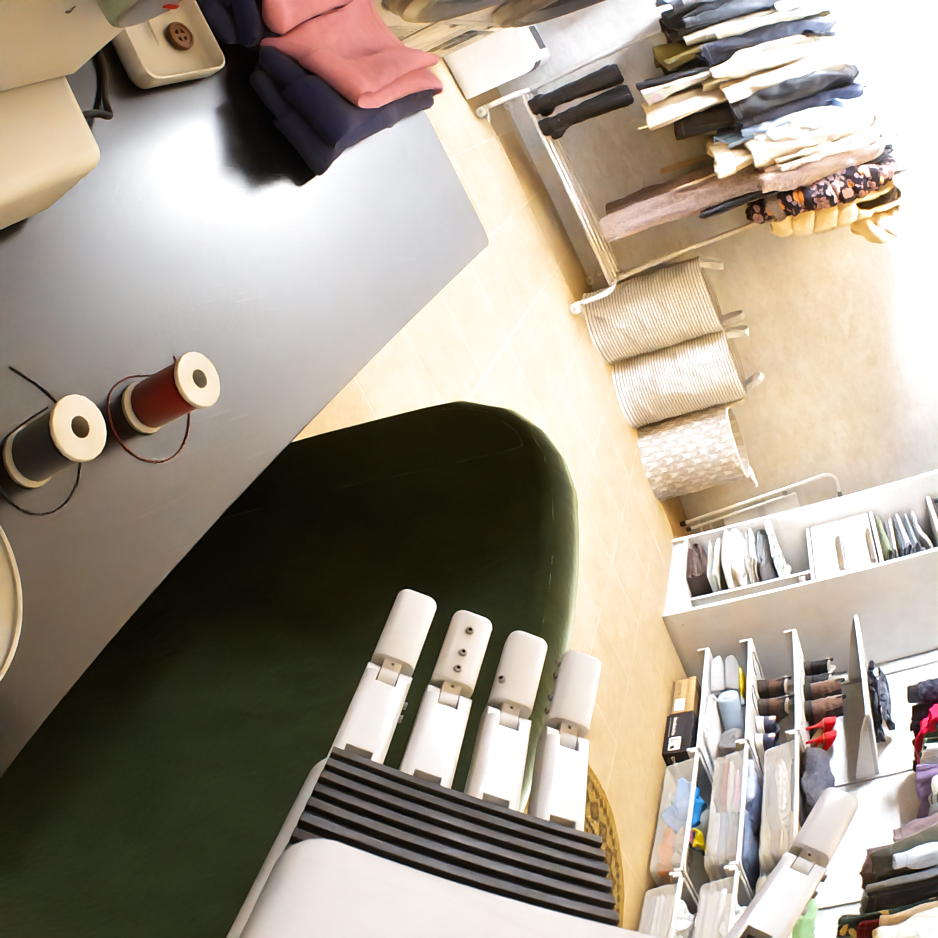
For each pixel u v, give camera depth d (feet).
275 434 1.497
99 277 1.177
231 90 1.602
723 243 12.223
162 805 1.221
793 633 11.150
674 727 10.858
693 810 9.860
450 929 0.253
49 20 0.684
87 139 0.960
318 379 1.664
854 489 13.777
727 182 10.195
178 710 1.489
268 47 1.622
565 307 11.634
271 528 1.864
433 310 7.730
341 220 1.902
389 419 1.804
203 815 1.176
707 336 12.362
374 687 0.778
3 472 0.950
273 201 1.662
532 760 1.211
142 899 0.973
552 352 10.554
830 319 12.326
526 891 0.515
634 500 12.205
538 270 10.983
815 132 9.215
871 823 9.064
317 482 1.854
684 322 11.932
